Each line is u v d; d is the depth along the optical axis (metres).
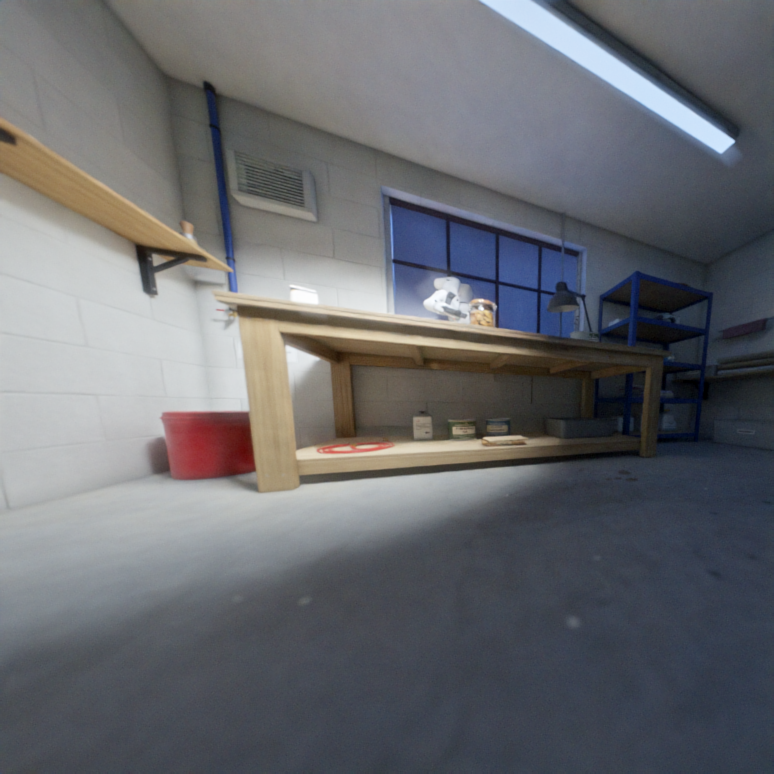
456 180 1.514
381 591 0.376
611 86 1.075
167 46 0.969
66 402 0.750
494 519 0.619
